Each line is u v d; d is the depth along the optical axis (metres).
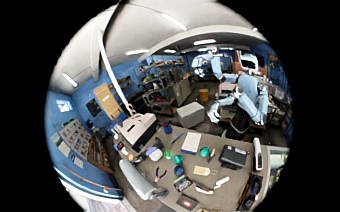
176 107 2.619
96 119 2.162
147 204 0.561
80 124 1.156
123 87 3.035
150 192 0.171
